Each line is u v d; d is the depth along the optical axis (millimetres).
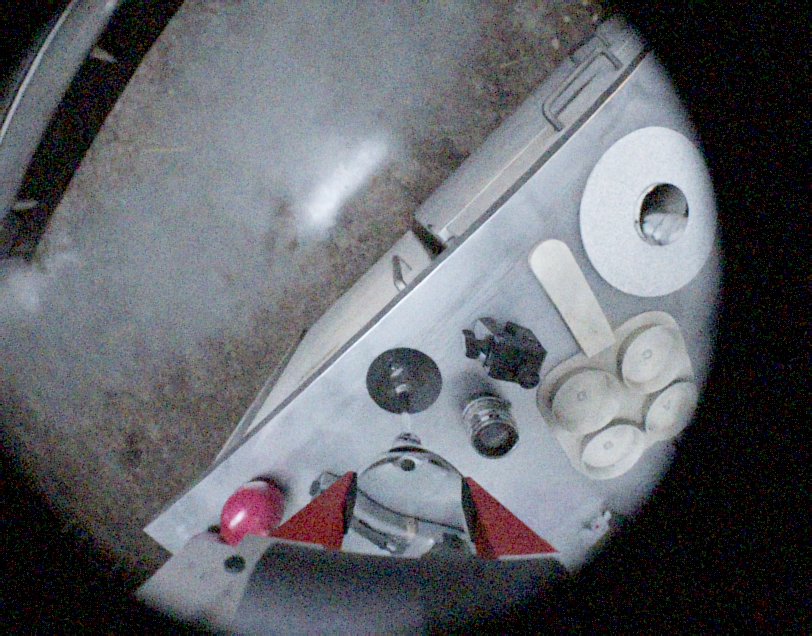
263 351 1382
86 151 1311
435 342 327
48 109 898
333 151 1166
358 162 1162
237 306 1355
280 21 1094
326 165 1180
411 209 1169
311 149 1176
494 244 299
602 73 392
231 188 1251
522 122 652
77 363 1571
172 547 465
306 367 732
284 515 408
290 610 55
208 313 1382
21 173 985
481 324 293
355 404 355
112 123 1267
